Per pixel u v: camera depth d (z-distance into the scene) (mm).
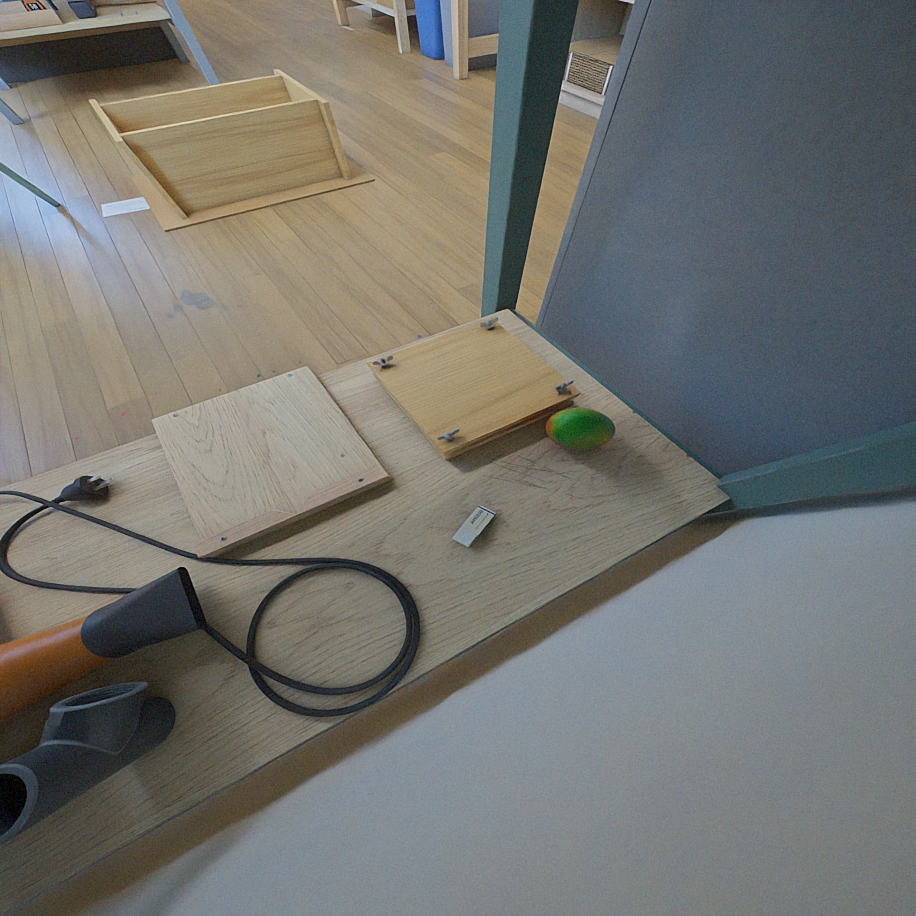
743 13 231
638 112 313
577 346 595
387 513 384
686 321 402
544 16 252
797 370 340
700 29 251
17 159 1285
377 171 1219
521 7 251
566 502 388
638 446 422
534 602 339
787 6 215
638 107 311
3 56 1594
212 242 1022
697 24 251
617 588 388
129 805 271
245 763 283
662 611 278
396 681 304
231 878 213
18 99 1565
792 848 97
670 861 108
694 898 96
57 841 262
